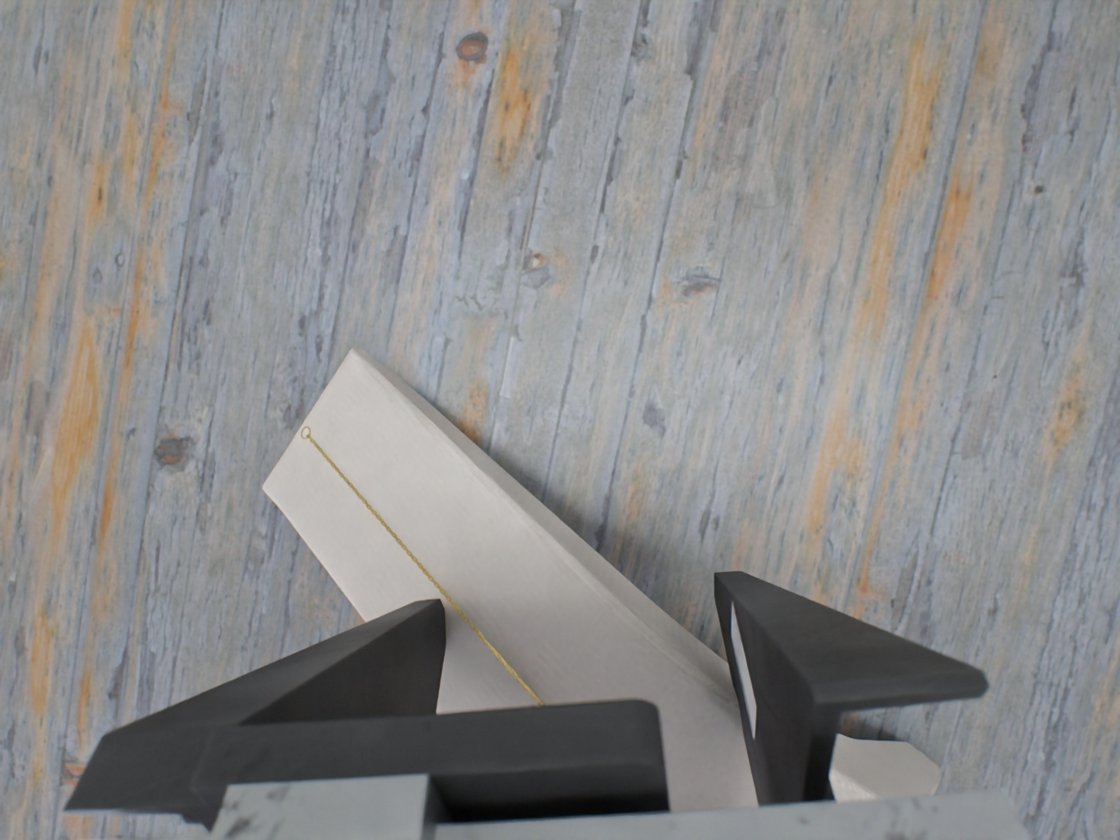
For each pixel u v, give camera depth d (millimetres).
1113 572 207
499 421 228
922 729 216
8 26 242
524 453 227
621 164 218
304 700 105
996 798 68
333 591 238
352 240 230
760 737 125
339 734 79
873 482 214
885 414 212
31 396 249
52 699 255
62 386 247
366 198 229
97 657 252
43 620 254
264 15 230
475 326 227
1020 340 206
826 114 209
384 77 226
